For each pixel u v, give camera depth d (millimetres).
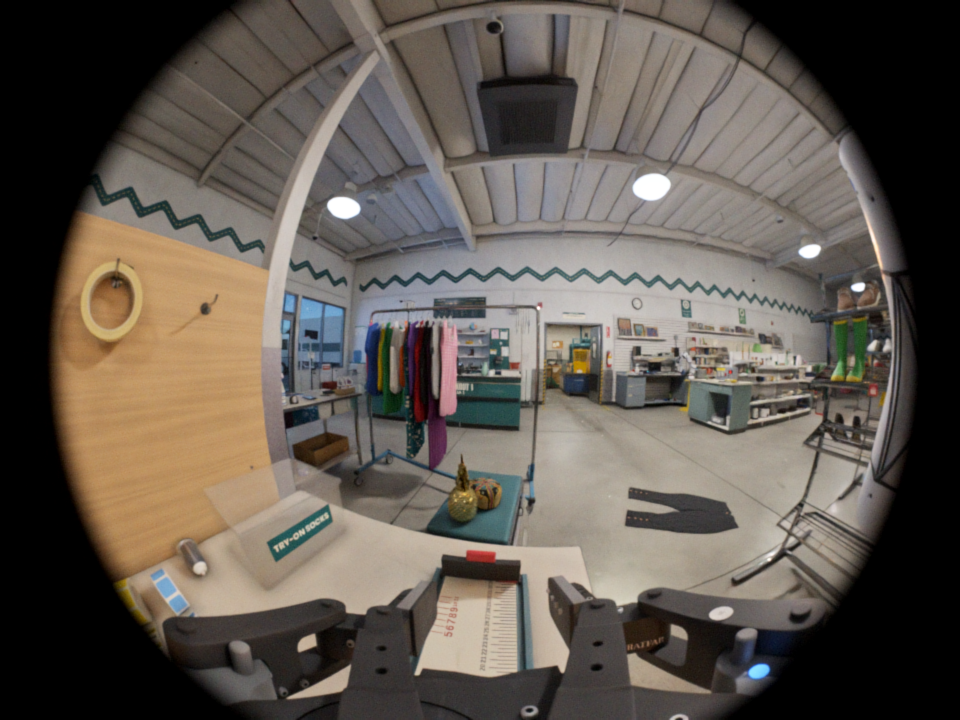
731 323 4895
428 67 1391
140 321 94
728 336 4910
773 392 2564
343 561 240
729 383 2429
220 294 237
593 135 2452
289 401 1414
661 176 2024
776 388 2535
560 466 2333
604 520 1328
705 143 1747
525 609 182
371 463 1952
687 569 663
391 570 247
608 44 878
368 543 296
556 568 261
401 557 279
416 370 1756
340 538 290
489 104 1707
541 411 5128
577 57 1152
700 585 518
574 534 1232
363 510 1410
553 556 289
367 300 6754
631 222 4822
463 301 6251
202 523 148
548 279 5900
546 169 3483
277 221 858
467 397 3776
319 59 850
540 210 5115
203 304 205
